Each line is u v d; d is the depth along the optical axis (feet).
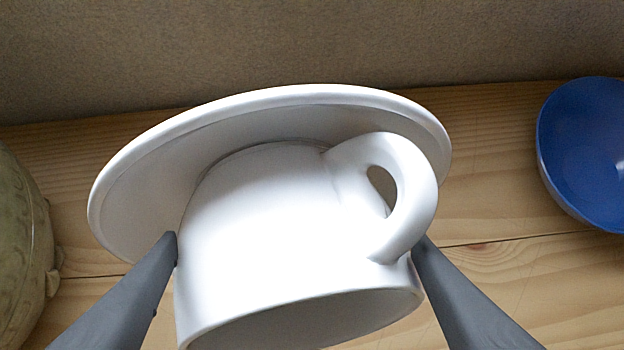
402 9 1.423
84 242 1.553
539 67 1.760
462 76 1.779
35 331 1.434
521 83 1.797
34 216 1.168
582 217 1.364
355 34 1.512
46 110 1.708
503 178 1.642
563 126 1.644
